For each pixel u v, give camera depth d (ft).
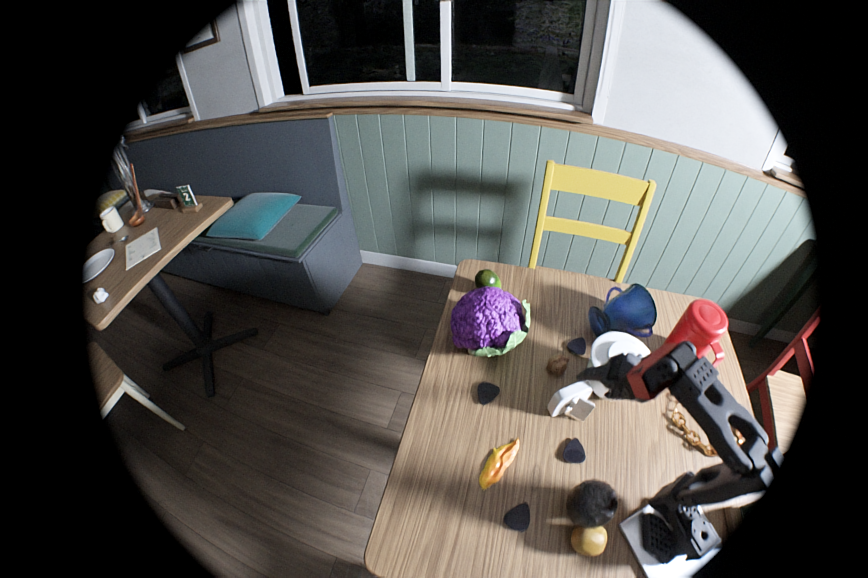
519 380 1.957
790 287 4.122
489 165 4.428
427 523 1.395
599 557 1.234
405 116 4.177
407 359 4.947
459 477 1.560
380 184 5.094
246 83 4.173
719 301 4.846
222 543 2.919
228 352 4.948
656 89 3.065
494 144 4.185
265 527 3.152
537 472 1.566
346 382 4.654
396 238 5.842
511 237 5.209
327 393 4.518
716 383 0.946
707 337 1.637
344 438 4.060
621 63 2.996
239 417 4.160
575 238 4.894
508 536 1.345
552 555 1.266
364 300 5.789
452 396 1.888
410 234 5.697
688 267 4.613
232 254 4.912
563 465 1.584
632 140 3.593
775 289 4.269
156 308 5.630
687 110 3.095
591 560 1.229
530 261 4.046
